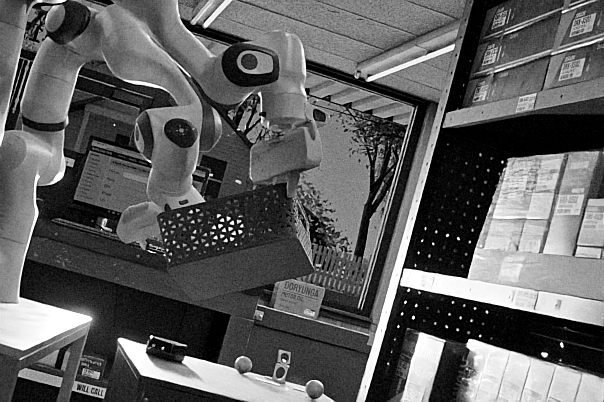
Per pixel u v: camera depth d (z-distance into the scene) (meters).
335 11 6.299
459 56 2.115
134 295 4.448
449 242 2.153
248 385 2.060
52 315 2.424
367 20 6.300
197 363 2.204
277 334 4.551
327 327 4.593
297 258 2.053
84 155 4.180
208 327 4.524
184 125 2.113
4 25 1.861
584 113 1.756
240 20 7.217
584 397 1.377
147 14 1.944
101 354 3.992
